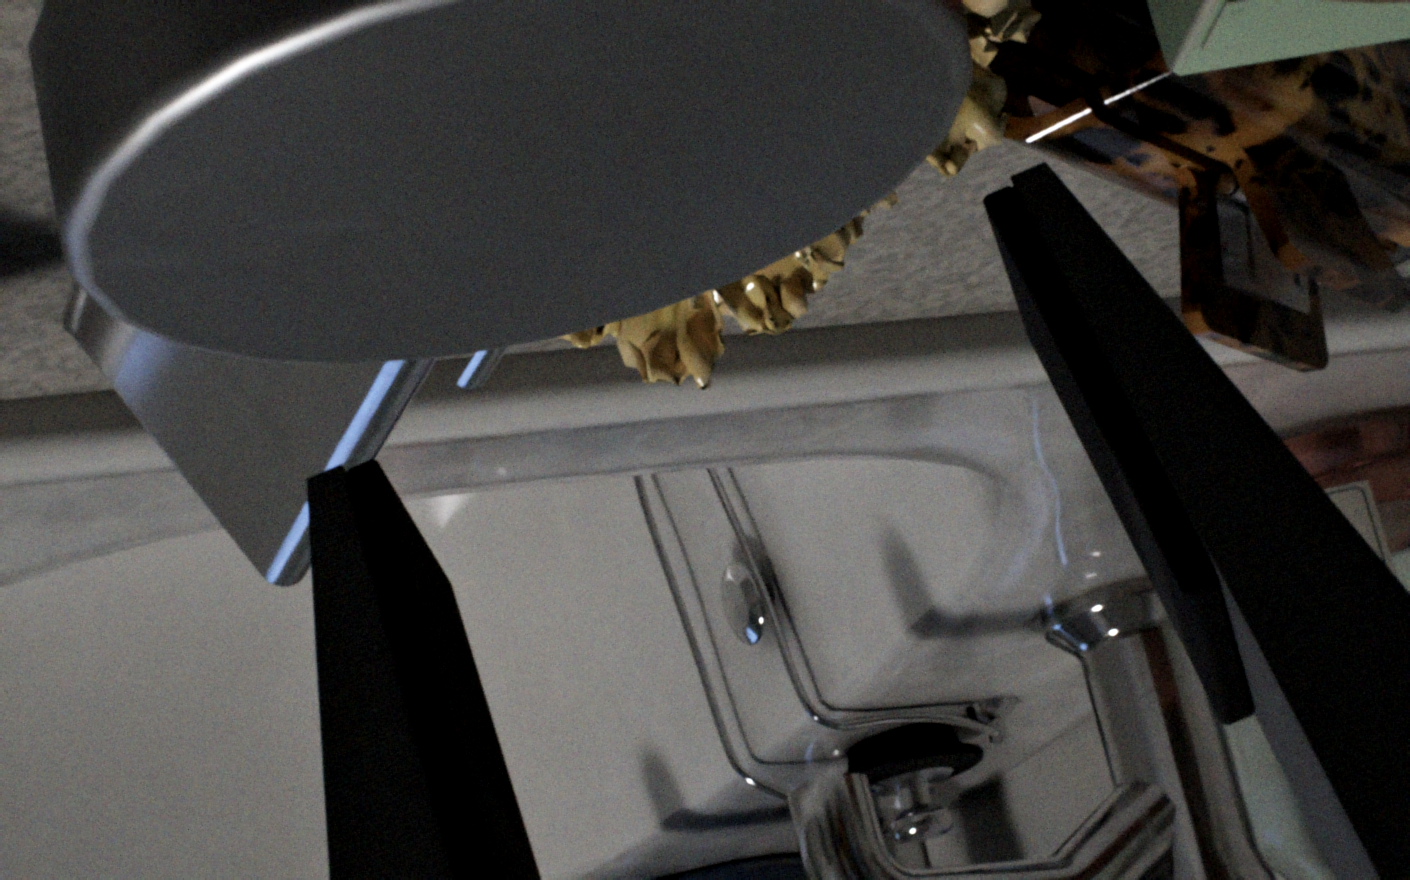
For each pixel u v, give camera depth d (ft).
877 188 0.812
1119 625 2.715
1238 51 1.181
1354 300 2.123
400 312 0.815
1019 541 2.515
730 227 0.813
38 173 1.484
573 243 0.799
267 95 0.677
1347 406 2.349
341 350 0.831
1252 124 1.432
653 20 0.687
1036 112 1.483
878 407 2.083
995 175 1.779
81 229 0.720
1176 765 2.679
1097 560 2.619
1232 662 0.545
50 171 0.726
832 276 1.873
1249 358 2.113
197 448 1.616
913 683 2.896
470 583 3.482
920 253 1.871
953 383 2.014
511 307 0.831
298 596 3.528
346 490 0.594
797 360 1.950
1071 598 2.723
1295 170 1.497
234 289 0.775
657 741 3.274
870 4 0.705
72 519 1.920
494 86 0.700
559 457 2.030
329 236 0.758
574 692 3.402
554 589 3.391
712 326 1.203
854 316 1.949
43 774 3.439
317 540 0.588
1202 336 1.463
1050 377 0.615
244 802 3.521
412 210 0.755
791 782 3.195
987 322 2.010
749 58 0.718
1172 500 0.540
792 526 2.920
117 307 0.768
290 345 0.819
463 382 1.719
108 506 1.913
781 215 0.814
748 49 0.713
